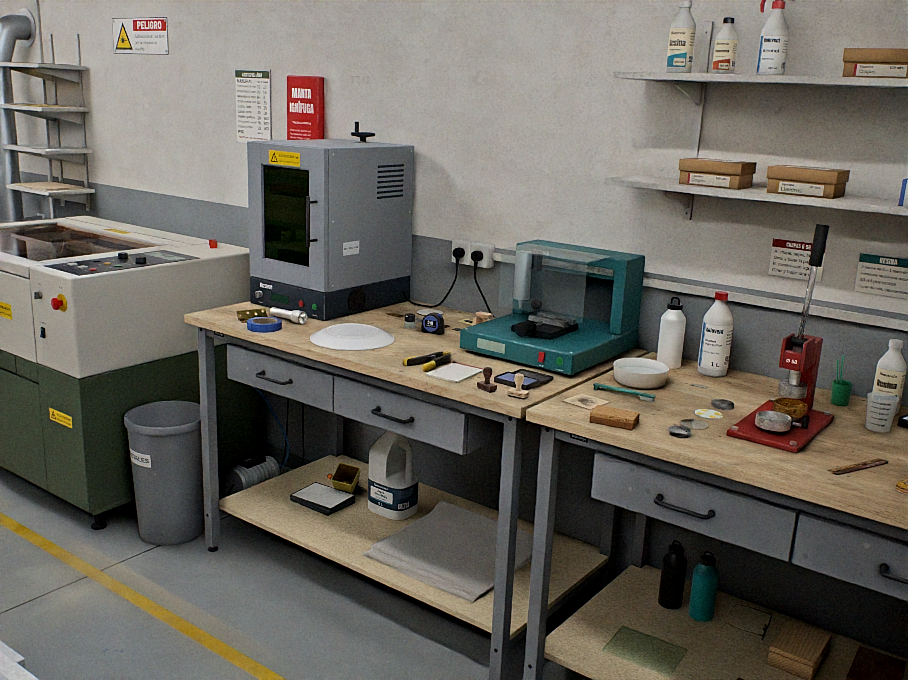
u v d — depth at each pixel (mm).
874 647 2616
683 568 2731
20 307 3378
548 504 2371
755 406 2417
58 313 3223
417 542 3064
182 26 3975
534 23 2939
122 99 4337
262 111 3768
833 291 2539
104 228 4182
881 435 2243
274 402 4091
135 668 2667
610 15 2777
